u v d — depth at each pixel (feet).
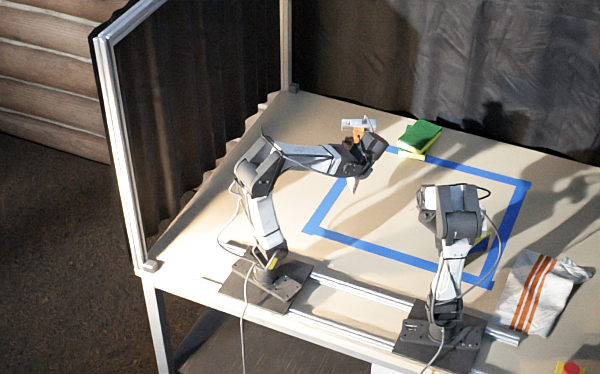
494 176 8.689
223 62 8.409
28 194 12.003
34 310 10.366
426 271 7.668
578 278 7.489
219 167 8.761
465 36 8.552
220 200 8.375
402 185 8.570
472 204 6.177
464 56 8.698
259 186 6.509
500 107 8.962
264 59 9.263
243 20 8.567
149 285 7.791
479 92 8.975
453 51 8.744
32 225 11.518
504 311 7.299
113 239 11.330
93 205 11.840
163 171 7.783
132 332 10.127
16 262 10.983
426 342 6.901
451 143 9.102
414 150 8.796
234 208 8.288
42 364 9.743
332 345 7.212
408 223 8.147
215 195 8.430
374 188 8.532
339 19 9.076
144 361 9.802
